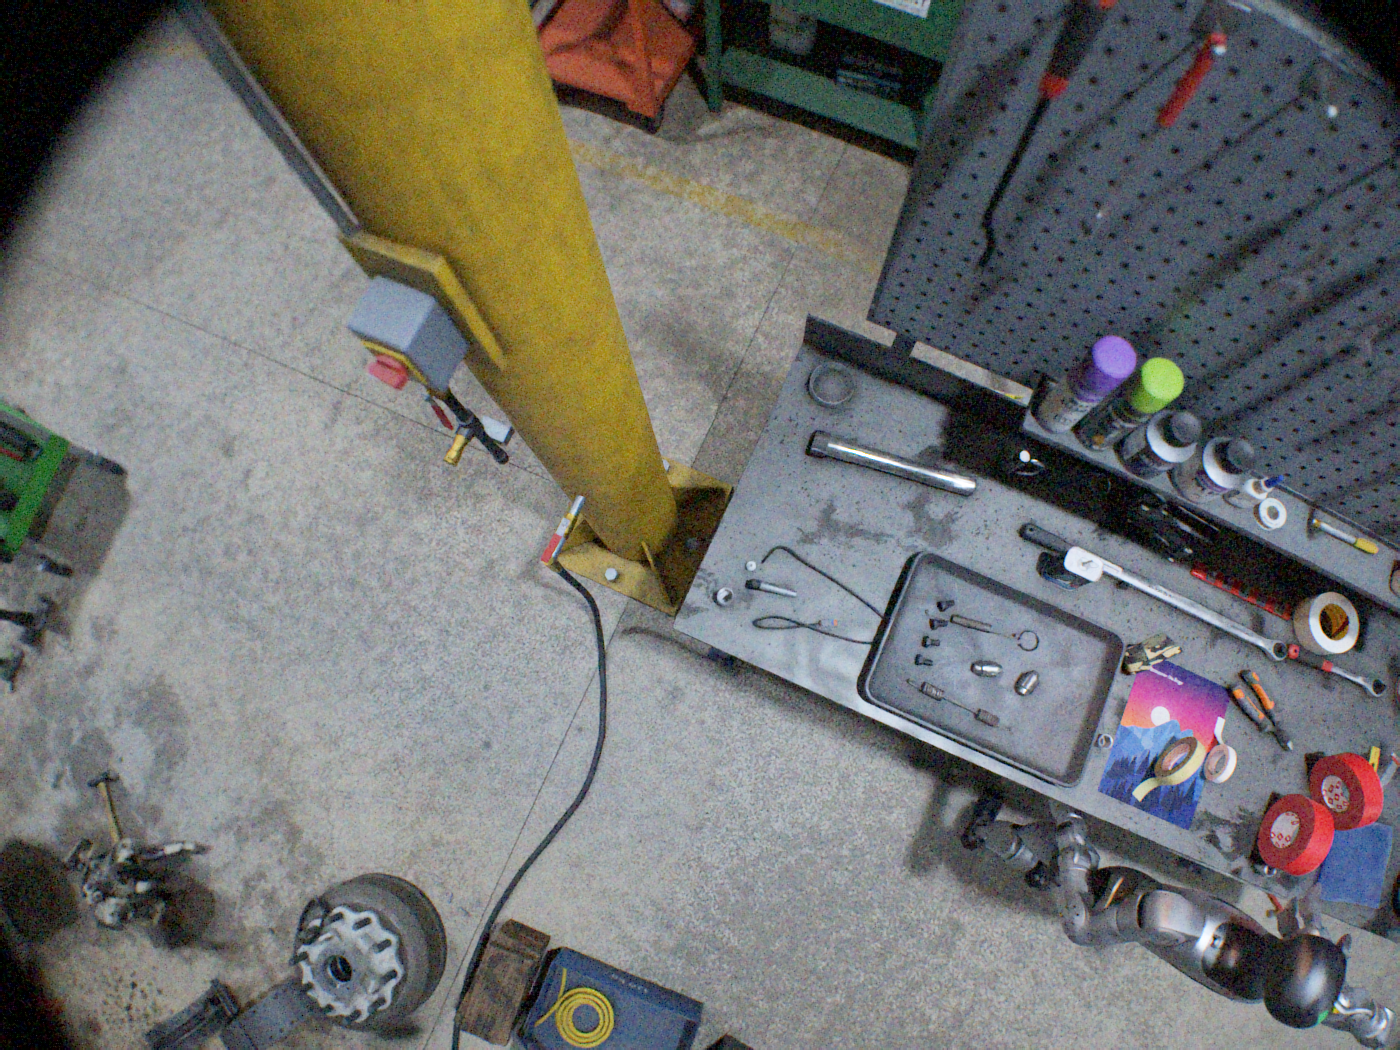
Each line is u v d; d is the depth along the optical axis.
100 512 2.371
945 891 2.158
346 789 2.206
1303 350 0.856
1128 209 0.796
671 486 2.127
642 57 2.203
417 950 1.980
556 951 2.123
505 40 0.584
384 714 2.250
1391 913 1.291
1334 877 1.300
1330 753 1.353
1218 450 1.056
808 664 1.385
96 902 1.922
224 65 0.505
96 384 2.465
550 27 2.510
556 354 1.025
